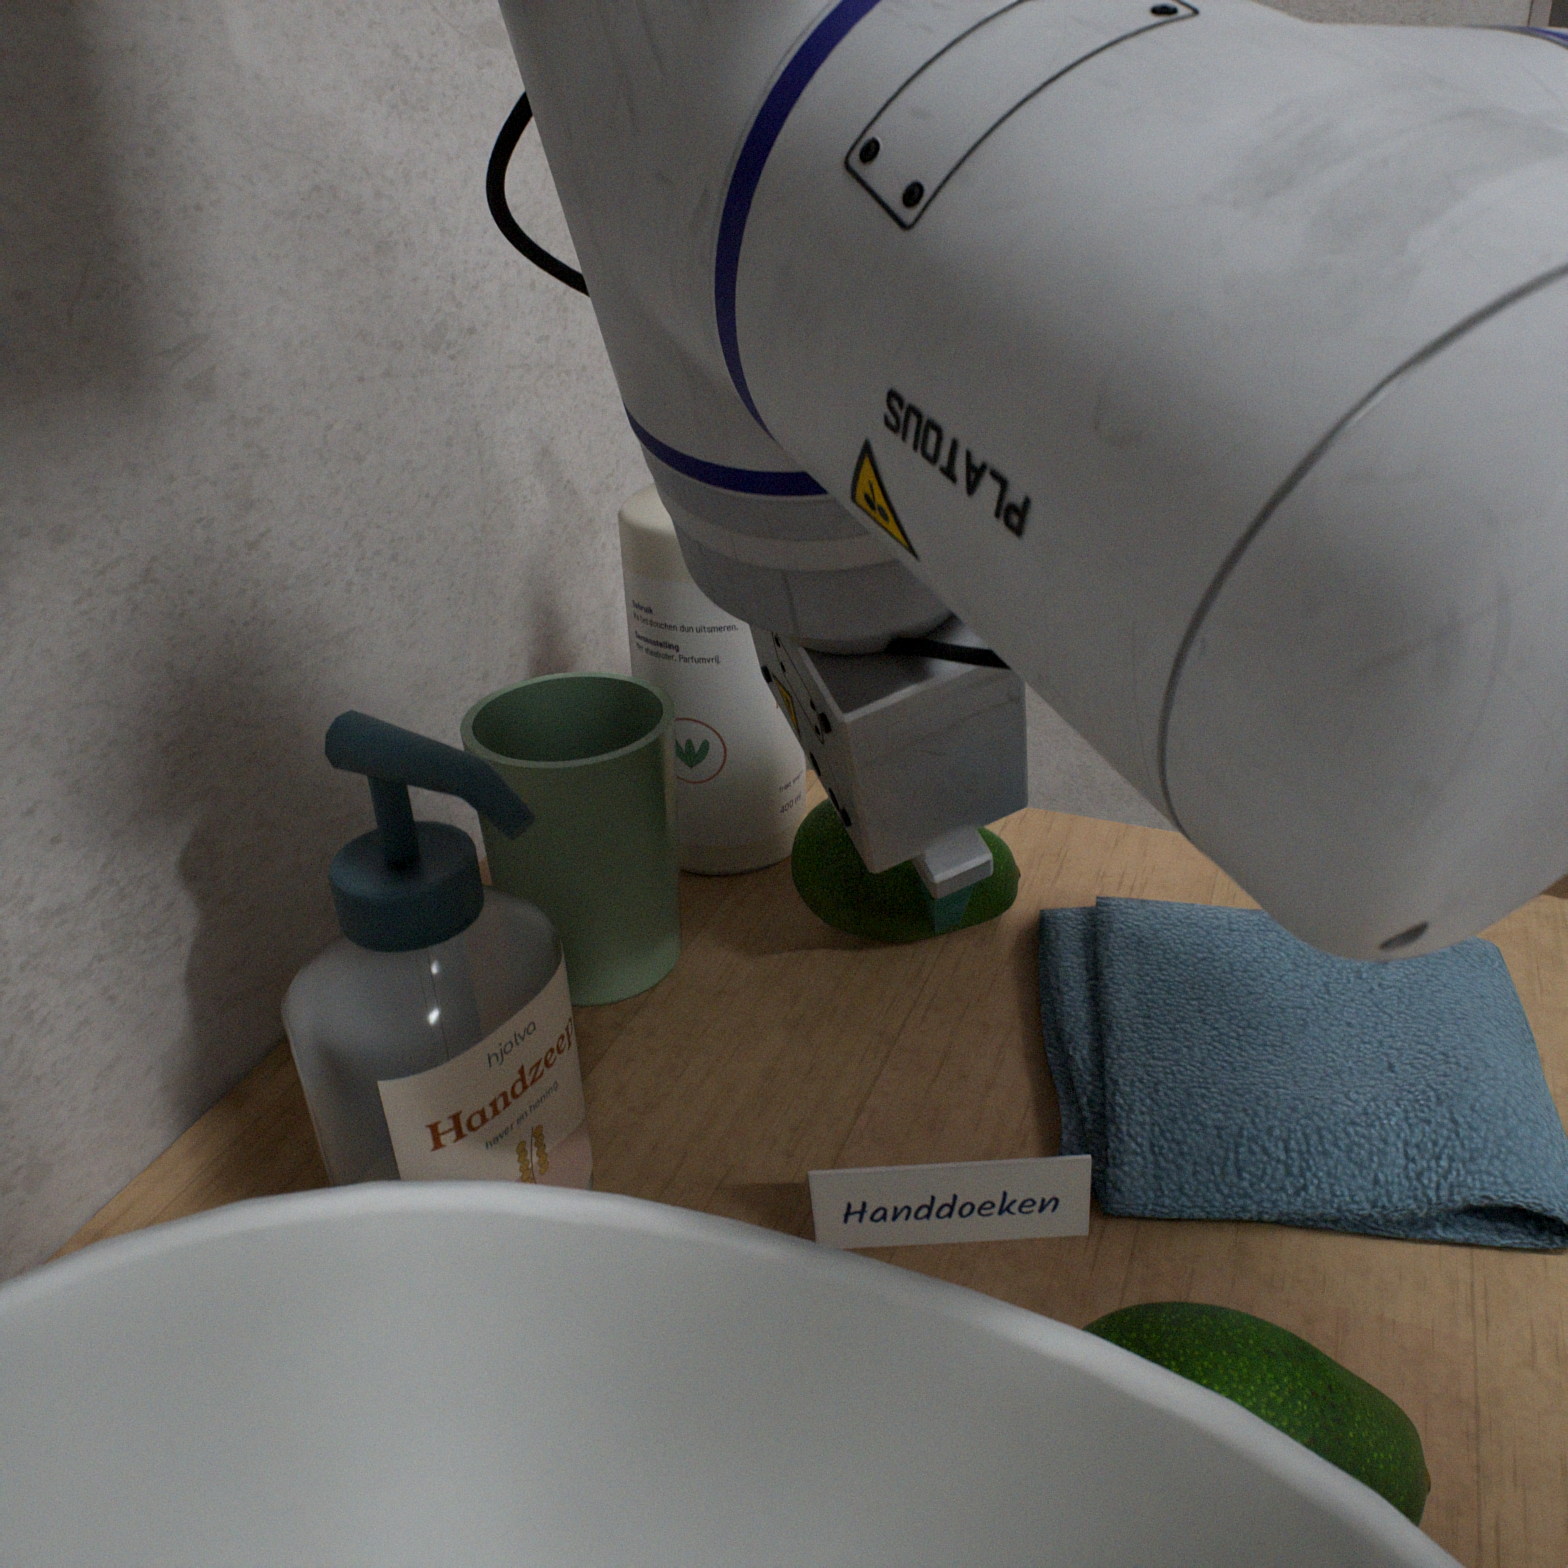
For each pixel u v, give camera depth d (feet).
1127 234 0.498
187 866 1.319
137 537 1.197
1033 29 0.567
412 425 1.540
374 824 1.593
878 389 0.601
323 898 1.525
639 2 0.677
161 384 1.194
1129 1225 1.222
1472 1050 1.309
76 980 1.209
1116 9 0.561
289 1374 0.771
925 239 0.565
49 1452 0.717
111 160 1.101
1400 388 0.421
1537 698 0.413
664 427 0.945
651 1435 0.773
